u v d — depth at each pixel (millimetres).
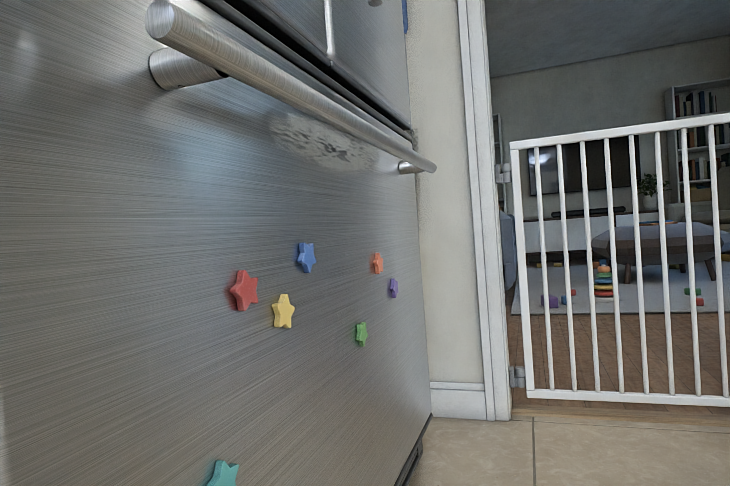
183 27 253
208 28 274
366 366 670
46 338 234
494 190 1245
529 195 5971
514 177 1272
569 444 1102
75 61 259
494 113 6062
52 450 233
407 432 852
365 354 669
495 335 1256
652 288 3152
